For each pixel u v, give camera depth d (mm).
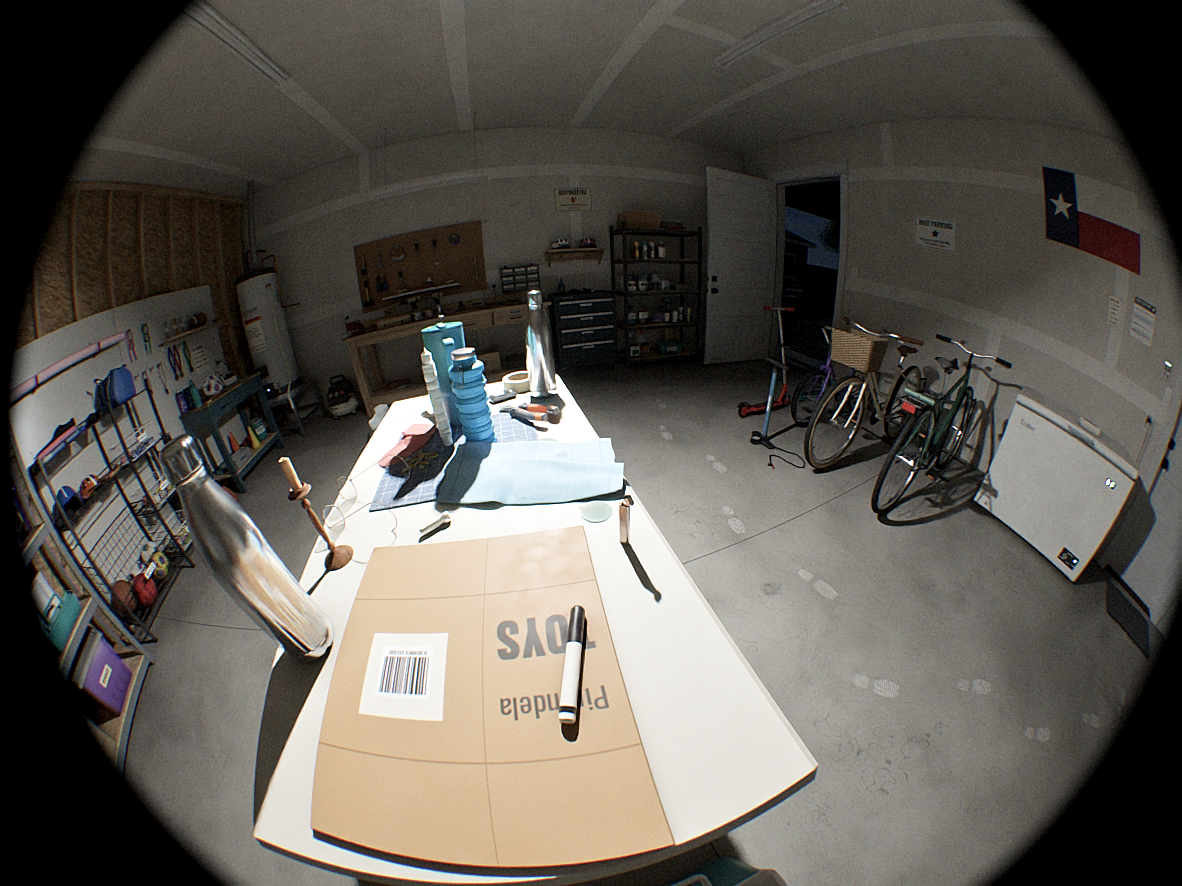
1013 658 477
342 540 438
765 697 241
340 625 300
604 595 379
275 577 214
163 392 1068
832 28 680
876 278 2418
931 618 874
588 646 308
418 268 3055
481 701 244
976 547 1097
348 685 225
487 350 3677
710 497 1830
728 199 3157
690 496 1850
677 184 3500
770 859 305
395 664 265
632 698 260
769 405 2209
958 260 1528
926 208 1619
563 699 243
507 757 195
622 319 4123
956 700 507
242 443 2149
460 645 300
